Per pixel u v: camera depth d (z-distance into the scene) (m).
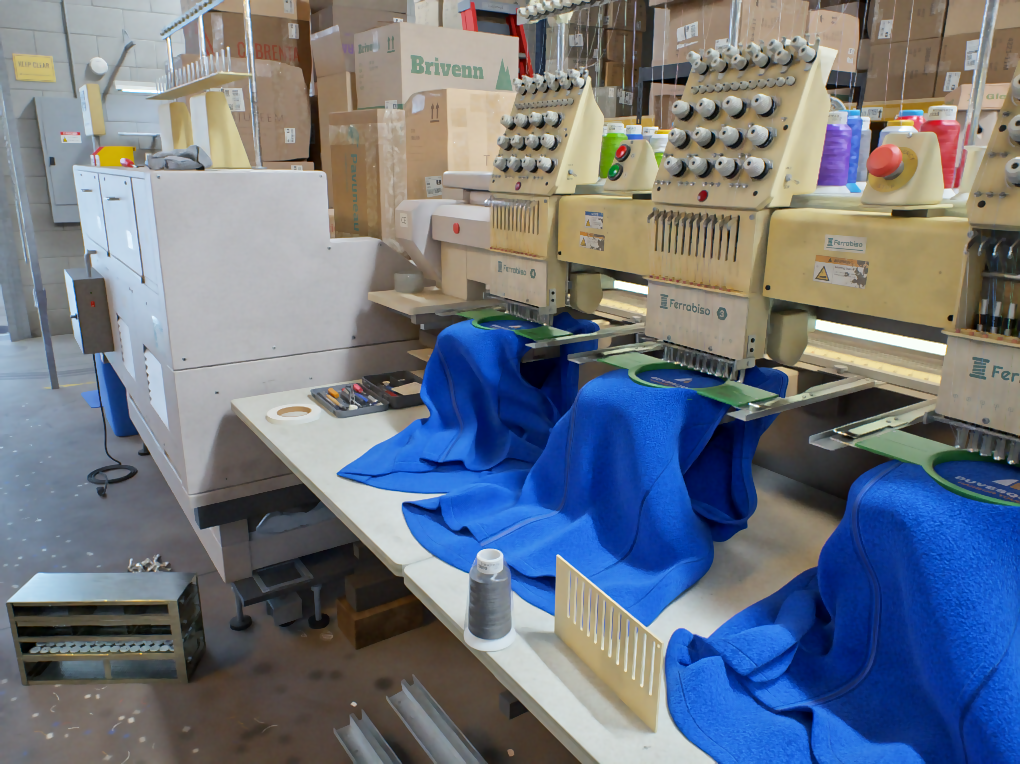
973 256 0.867
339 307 2.114
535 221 1.526
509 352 1.551
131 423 3.817
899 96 4.557
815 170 1.111
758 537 1.269
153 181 1.780
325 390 2.021
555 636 0.999
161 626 2.045
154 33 5.878
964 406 0.883
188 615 2.037
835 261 1.013
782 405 1.088
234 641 2.205
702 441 1.183
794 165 1.082
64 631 2.019
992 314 0.890
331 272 2.077
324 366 2.131
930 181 0.936
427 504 1.329
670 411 1.161
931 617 0.775
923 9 4.370
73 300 3.017
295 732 1.857
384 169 2.272
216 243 1.892
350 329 2.149
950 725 0.760
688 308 1.218
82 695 1.978
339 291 2.103
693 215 1.164
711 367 1.242
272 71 3.659
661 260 1.252
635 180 1.323
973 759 0.733
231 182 1.877
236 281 1.941
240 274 1.943
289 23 4.164
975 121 1.030
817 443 0.963
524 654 0.962
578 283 1.558
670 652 0.938
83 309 2.964
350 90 3.448
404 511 1.343
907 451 0.924
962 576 0.767
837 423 1.406
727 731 0.826
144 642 2.047
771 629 0.910
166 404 2.143
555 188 1.466
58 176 5.664
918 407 1.104
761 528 1.300
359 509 1.358
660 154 1.424
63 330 6.013
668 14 5.963
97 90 3.091
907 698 0.844
